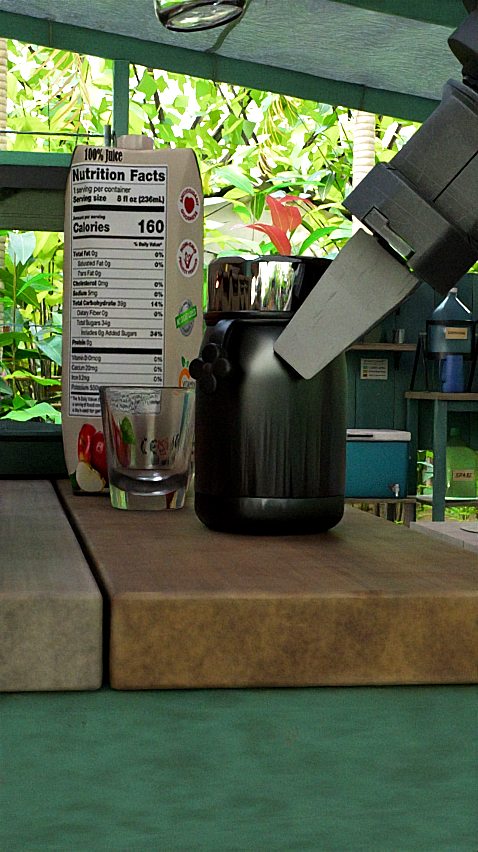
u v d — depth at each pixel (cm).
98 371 77.5
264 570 48.7
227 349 59.7
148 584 44.9
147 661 43.3
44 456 89.8
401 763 45.7
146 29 751.4
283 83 798.6
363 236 57.3
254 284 59.3
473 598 44.9
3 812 43.7
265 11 670.0
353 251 57.4
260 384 59.0
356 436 744.5
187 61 789.6
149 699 44.3
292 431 59.1
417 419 801.8
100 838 44.2
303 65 773.7
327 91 802.8
